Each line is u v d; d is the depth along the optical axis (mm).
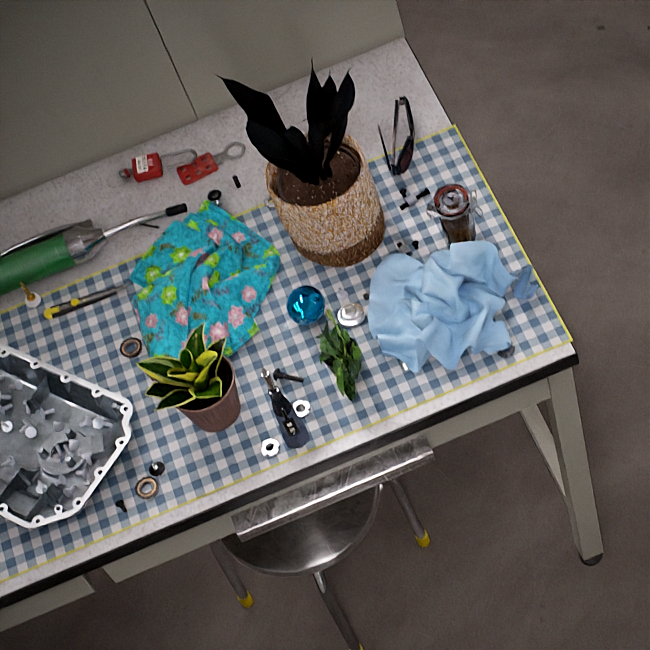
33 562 2113
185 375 2059
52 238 2353
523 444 2940
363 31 2485
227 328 2245
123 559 2154
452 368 2156
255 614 2845
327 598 2555
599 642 2704
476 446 2955
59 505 2099
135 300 2290
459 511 2887
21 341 2321
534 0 3558
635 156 3265
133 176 2462
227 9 2346
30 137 2401
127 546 2108
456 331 2195
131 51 2341
